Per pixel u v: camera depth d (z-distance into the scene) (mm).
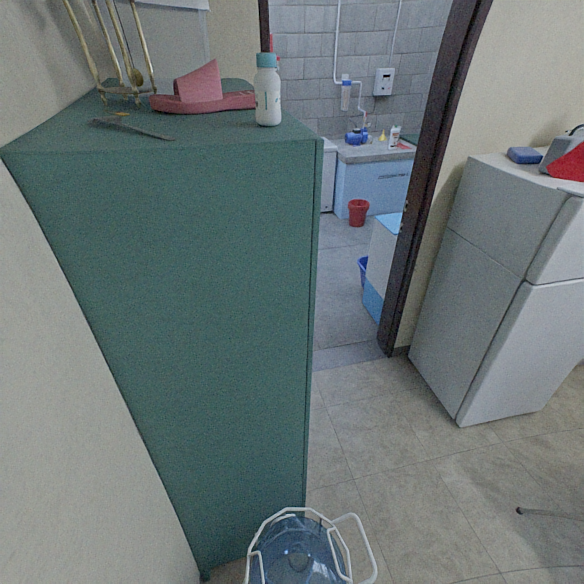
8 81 567
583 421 2195
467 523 1736
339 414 2202
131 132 590
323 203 4579
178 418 888
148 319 688
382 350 2630
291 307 761
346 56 4207
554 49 1580
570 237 1335
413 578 1575
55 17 859
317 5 3880
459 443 2053
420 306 2336
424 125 1792
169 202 565
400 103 4671
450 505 1792
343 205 4442
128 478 764
